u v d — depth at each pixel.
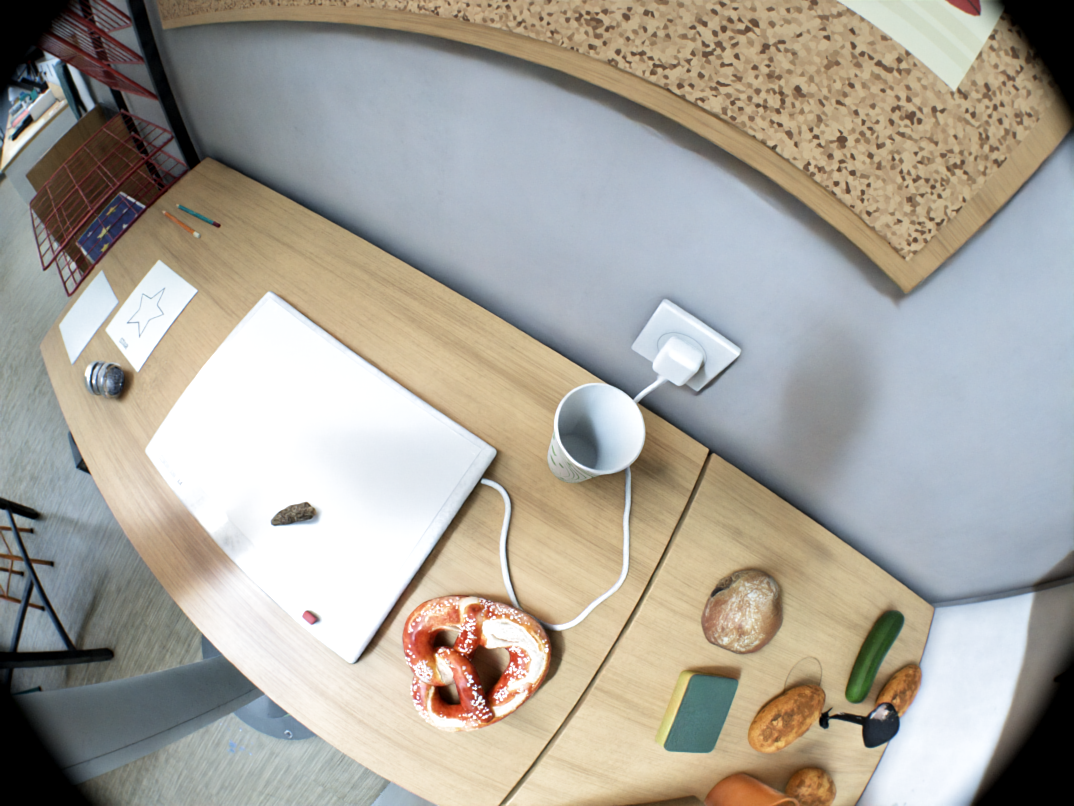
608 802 0.295
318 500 0.374
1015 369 0.157
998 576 0.282
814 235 0.224
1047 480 0.164
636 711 0.348
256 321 0.436
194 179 0.547
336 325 0.473
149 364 0.408
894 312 0.219
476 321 0.501
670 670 0.371
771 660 0.381
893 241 0.170
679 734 0.313
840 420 0.331
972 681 0.245
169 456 0.355
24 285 1.208
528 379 0.481
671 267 0.325
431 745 0.308
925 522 0.337
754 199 0.234
